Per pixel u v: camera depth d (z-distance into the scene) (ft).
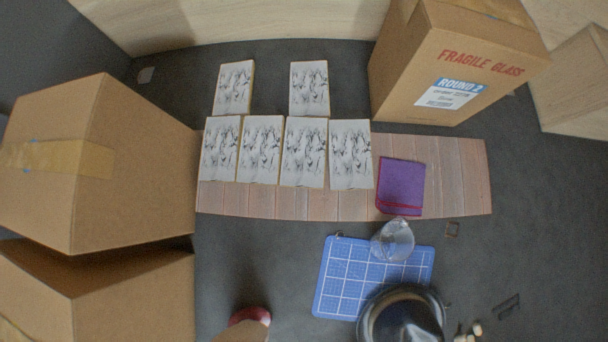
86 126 0.642
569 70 1.303
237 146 1.648
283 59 1.945
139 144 0.991
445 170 1.670
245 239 1.579
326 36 1.975
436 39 0.771
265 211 1.621
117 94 0.800
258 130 1.672
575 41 1.171
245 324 1.149
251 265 1.531
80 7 1.153
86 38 1.348
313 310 1.433
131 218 0.908
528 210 1.560
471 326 1.335
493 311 1.346
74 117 0.655
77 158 0.605
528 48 0.711
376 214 1.602
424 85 1.155
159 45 1.927
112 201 0.787
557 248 1.440
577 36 1.138
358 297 1.451
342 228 1.592
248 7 1.586
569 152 1.689
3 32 0.634
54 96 0.695
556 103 1.518
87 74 1.455
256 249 1.561
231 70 1.824
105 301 0.637
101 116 0.717
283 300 1.463
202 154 1.636
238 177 1.590
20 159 0.613
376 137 1.744
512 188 1.620
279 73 1.907
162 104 1.870
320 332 1.394
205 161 1.622
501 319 1.312
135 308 0.813
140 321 0.824
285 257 1.546
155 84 1.933
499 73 0.899
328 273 1.503
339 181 1.573
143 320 0.849
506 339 1.260
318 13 1.675
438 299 1.381
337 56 1.945
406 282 1.419
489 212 1.570
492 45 0.721
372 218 1.596
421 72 1.031
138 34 1.693
